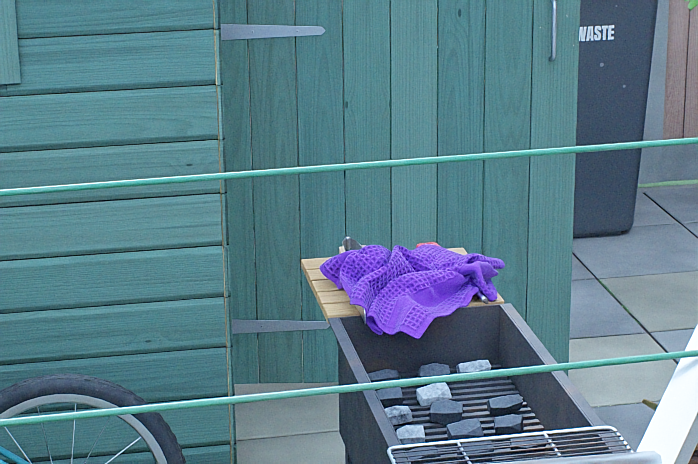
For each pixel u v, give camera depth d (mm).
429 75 4107
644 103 5410
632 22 5289
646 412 4254
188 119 3504
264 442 4115
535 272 4278
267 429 4186
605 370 4515
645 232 5620
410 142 4162
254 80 4106
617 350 4648
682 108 6146
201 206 3571
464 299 2687
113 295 3596
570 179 4198
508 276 4280
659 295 5053
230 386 3715
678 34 6047
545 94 4126
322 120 4141
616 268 5289
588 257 5391
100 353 3634
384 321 2618
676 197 5990
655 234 5599
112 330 3621
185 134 3513
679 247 5471
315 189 4198
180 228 3578
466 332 2679
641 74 5364
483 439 2195
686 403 894
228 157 4169
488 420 2495
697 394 896
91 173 3502
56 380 3267
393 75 4106
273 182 4191
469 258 2760
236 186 4193
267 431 4175
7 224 3503
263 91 4115
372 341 2653
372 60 4093
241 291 4284
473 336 2684
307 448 4080
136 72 3452
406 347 2668
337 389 875
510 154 962
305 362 4350
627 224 5563
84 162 3492
